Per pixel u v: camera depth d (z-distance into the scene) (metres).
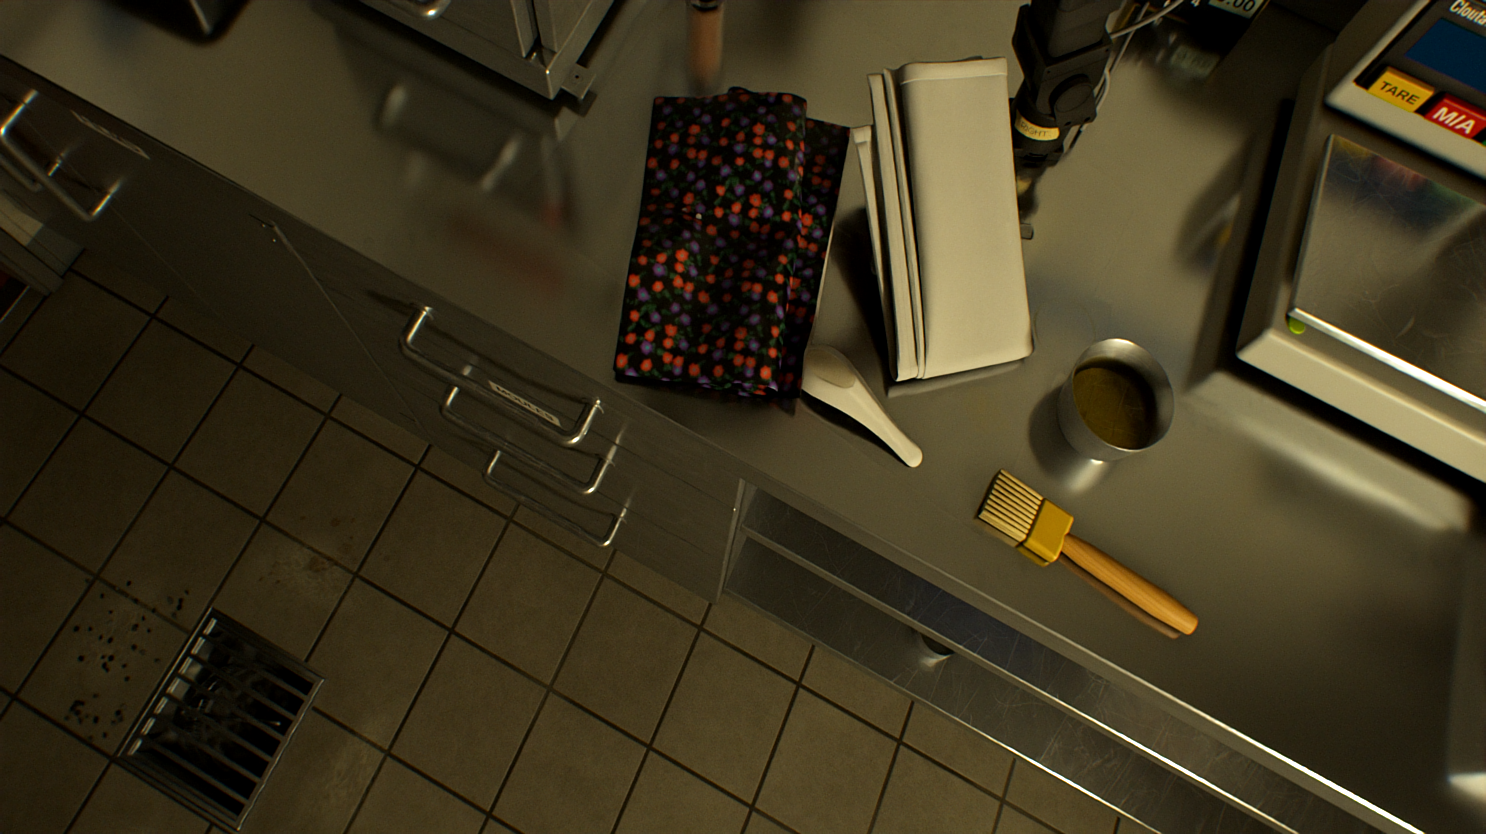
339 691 1.501
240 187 0.789
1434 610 0.745
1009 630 1.086
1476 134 0.777
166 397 1.642
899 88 0.757
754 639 1.581
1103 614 0.723
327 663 1.514
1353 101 0.810
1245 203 0.866
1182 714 0.722
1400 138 0.817
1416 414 0.741
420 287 0.772
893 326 0.765
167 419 1.629
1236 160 0.882
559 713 1.516
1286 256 0.776
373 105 0.826
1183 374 0.800
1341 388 0.758
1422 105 0.779
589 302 0.778
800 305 0.787
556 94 0.828
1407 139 0.814
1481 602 0.751
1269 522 0.760
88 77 0.813
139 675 1.485
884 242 0.767
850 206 0.830
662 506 1.071
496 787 1.471
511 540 1.605
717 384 0.756
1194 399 0.792
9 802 1.411
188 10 0.844
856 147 0.757
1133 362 0.763
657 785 1.491
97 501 1.572
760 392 0.756
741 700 1.545
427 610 1.554
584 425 0.861
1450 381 0.714
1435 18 0.718
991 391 0.780
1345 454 0.786
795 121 0.822
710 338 0.757
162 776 1.440
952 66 0.732
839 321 0.790
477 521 1.611
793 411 0.759
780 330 0.758
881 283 0.763
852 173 0.842
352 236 0.781
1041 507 0.733
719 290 0.775
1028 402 0.779
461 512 1.614
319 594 1.549
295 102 0.821
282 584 1.550
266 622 1.528
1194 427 0.783
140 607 1.520
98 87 0.810
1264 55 0.929
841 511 0.734
